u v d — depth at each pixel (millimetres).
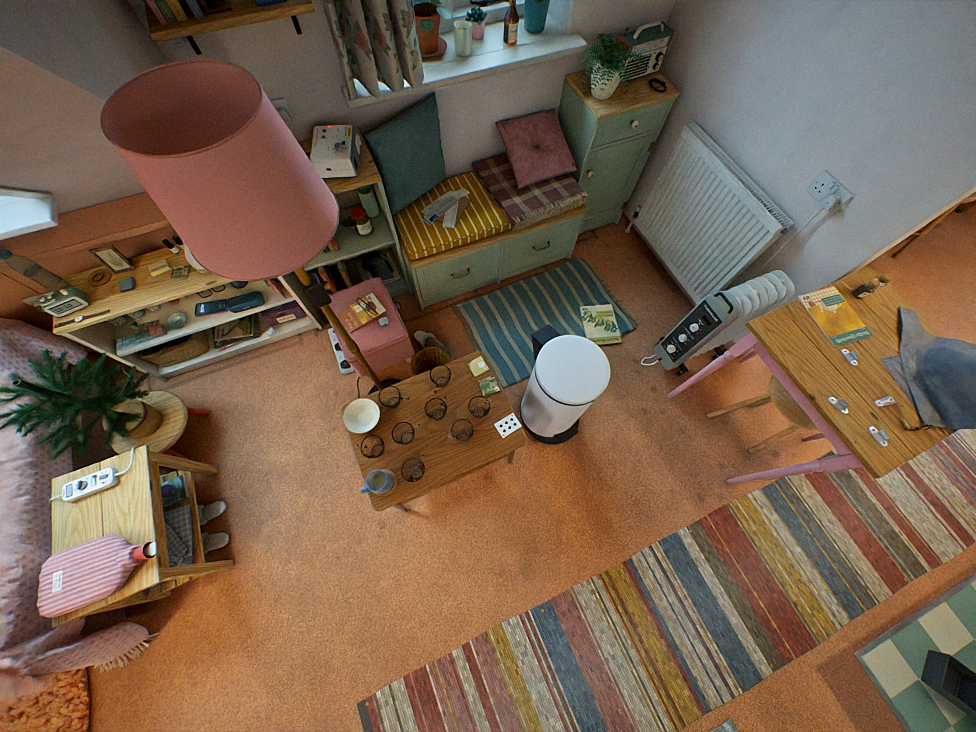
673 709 1520
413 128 1600
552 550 1742
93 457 1707
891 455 1175
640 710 1516
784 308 1382
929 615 1673
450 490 1836
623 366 2120
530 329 2192
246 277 751
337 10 1262
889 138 1233
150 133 675
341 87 1466
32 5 630
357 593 1656
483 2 1627
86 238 1509
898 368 1294
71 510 1350
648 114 1809
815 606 1675
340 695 1516
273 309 2008
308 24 1271
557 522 1790
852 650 1617
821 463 1347
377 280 1879
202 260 739
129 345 1732
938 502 1864
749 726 1508
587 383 1420
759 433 1985
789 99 1448
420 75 1429
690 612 1654
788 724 1513
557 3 1633
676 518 1810
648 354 2153
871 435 1199
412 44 1323
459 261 1967
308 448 1899
